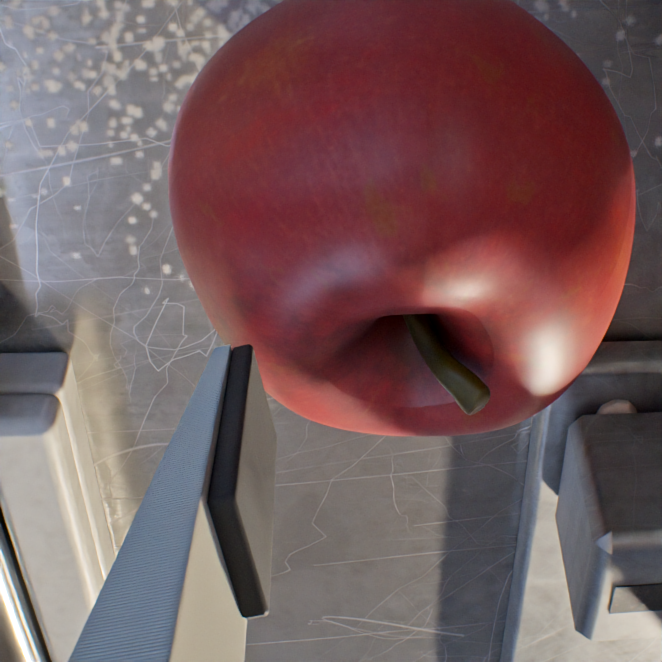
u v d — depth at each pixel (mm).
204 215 154
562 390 170
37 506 233
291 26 154
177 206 161
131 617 66
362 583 282
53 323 232
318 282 148
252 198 148
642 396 232
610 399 232
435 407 169
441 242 143
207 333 234
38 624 263
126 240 220
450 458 256
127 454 255
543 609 274
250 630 294
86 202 215
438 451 255
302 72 148
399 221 142
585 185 150
